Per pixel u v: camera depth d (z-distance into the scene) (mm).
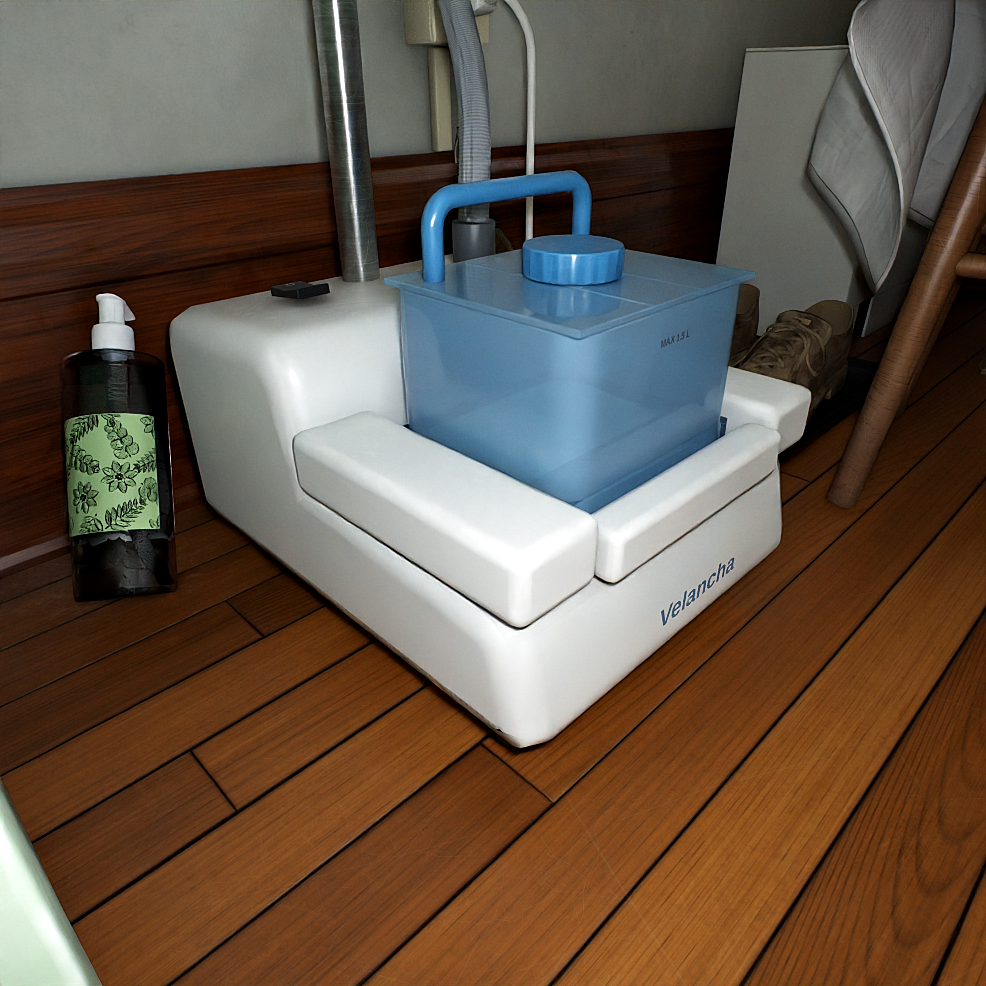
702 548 431
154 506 498
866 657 477
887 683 456
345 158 492
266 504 468
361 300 476
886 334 1081
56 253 517
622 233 969
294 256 645
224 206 590
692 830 367
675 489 370
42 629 505
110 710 439
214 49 560
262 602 530
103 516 479
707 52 995
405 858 355
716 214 1119
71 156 518
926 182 738
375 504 364
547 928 325
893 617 512
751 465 412
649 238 1016
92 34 502
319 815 376
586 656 366
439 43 656
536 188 413
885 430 602
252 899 337
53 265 516
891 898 336
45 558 575
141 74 531
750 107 966
